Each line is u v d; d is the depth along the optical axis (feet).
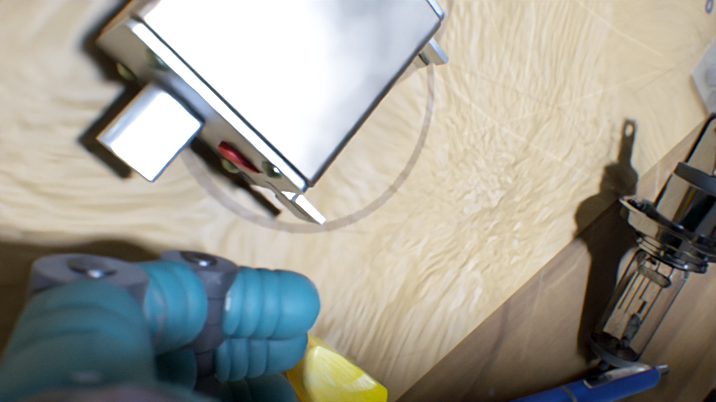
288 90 0.369
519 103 0.609
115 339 0.190
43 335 0.188
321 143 0.385
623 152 0.707
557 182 0.651
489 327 0.621
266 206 0.474
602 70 0.673
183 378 0.343
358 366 0.536
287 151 0.373
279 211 0.480
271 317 0.321
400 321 0.556
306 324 0.334
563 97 0.643
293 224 0.488
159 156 0.373
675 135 0.760
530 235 0.637
